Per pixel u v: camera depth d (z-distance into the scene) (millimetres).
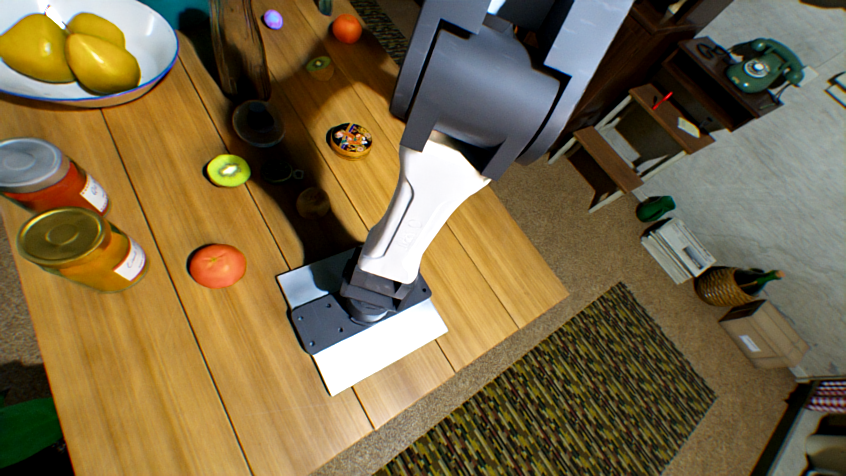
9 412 553
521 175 1818
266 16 692
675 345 1593
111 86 494
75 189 402
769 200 1547
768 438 1506
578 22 155
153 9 554
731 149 1585
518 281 608
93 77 476
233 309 456
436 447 1111
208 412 399
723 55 1441
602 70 1452
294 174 565
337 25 724
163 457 370
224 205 517
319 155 608
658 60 1546
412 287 401
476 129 183
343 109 674
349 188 595
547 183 1849
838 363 1578
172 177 514
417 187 235
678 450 1355
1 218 1057
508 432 1197
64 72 495
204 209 506
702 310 1748
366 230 567
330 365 448
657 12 1323
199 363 418
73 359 386
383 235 300
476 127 181
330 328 459
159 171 512
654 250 1818
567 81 167
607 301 1591
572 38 158
